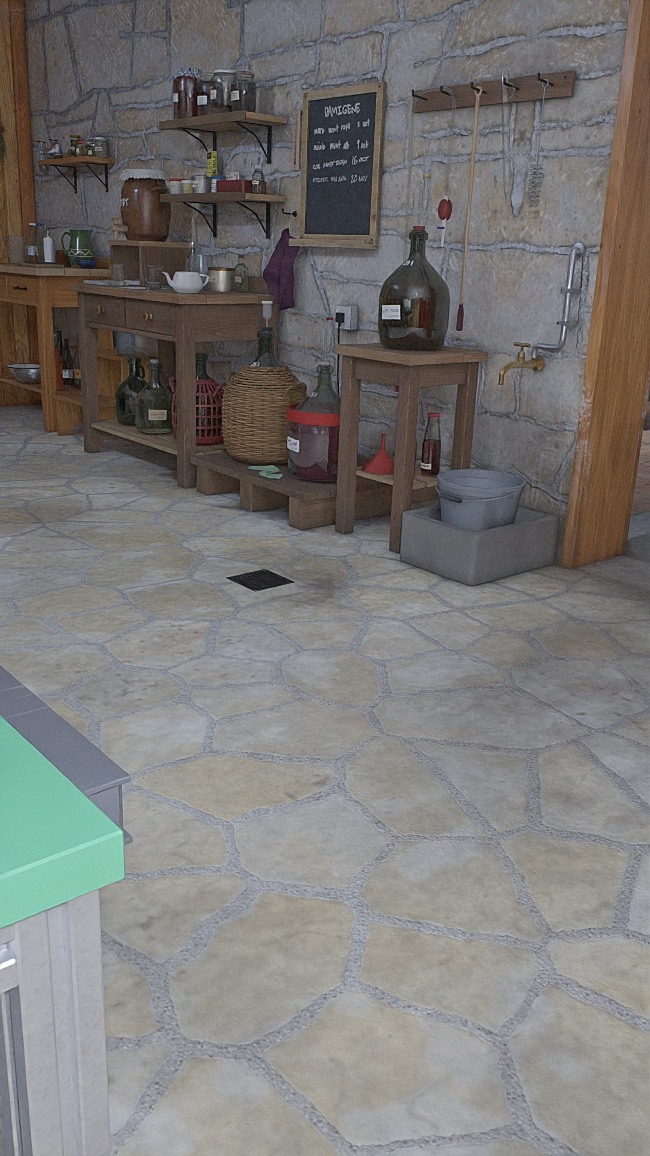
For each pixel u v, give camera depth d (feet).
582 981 4.604
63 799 1.683
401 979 4.569
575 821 5.919
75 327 18.703
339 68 12.096
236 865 5.366
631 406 10.637
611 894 5.248
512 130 10.335
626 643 8.721
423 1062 4.105
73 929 1.632
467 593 9.846
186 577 9.985
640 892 5.274
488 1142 3.747
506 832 5.776
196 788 6.108
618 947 4.843
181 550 10.857
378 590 9.831
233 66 13.675
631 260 9.910
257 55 13.239
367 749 6.674
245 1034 4.214
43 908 1.540
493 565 10.164
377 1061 4.101
